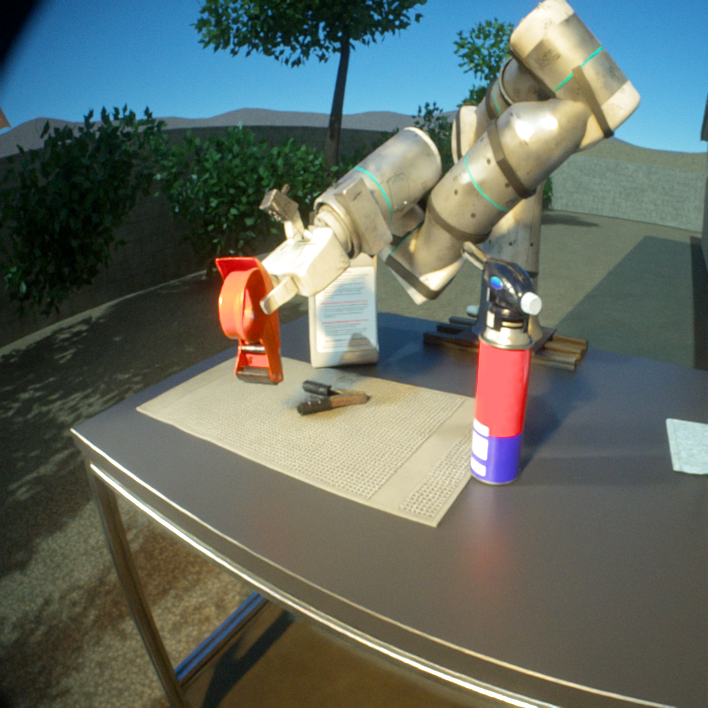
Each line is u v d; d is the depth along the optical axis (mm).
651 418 855
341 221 682
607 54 595
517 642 430
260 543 519
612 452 746
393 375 972
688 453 729
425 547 543
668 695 369
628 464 716
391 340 1157
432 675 461
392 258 827
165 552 1652
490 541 558
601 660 409
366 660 1353
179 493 578
